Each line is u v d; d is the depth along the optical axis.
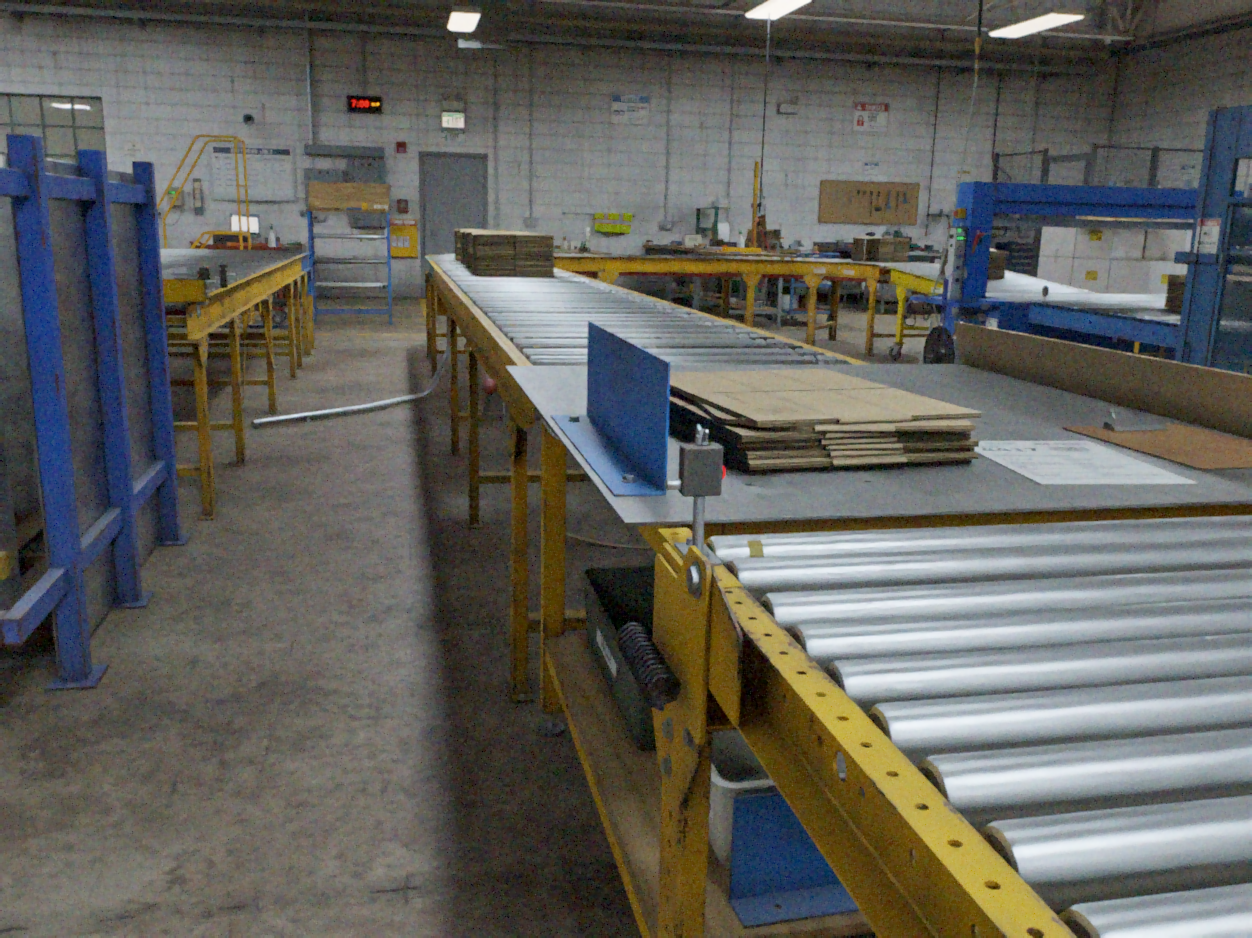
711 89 16.520
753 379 1.781
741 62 16.523
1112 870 0.578
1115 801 0.663
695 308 14.061
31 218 2.494
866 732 0.706
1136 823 0.595
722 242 14.325
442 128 15.831
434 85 15.675
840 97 16.967
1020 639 0.897
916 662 0.810
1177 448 1.637
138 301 3.679
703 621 0.959
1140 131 17.327
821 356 2.725
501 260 6.264
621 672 2.023
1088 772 0.663
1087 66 17.711
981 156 17.676
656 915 1.483
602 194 16.530
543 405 1.905
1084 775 0.662
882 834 0.712
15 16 14.247
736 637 0.884
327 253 15.885
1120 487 1.389
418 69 15.582
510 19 15.365
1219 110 5.648
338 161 15.633
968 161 17.648
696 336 3.128
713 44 16.375
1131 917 0.513
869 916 0.658
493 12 13.452
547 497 2.400
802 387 1.704
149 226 3.686
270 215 15.604
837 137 17.100
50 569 2.665
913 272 9.663
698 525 1.061
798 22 16.569
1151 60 17.036
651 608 2.463
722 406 1.510
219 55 15.002
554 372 2.325
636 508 1.230
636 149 16.485
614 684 2.116
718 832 1.590
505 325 3.368
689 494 1.046
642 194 16.658
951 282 7.867
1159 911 0.517
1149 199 8.017
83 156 3.013
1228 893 0.533
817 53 16.355
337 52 15.308
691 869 1.124
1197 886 0.594
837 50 16.791
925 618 0.900
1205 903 0.524
